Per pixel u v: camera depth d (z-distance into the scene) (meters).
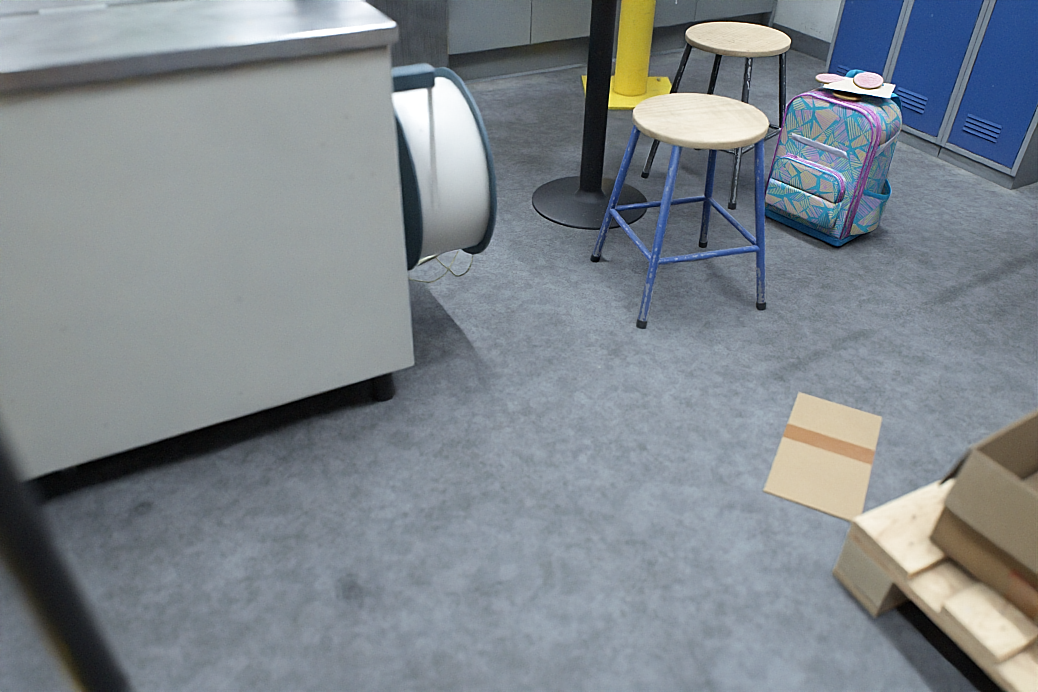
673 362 1.888
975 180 2.758
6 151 1.119
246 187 1.311
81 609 0.554
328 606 1.329
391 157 1.406
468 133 1.625
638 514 1.505
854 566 1.347
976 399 1.800
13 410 1.325
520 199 2.567
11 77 1.067
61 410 1.365
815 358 1.912
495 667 1.246
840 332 2.002
